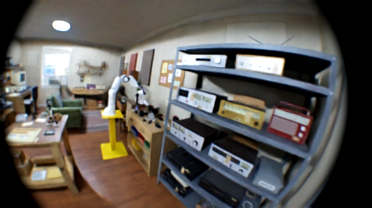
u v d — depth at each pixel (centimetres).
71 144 154.3
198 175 99.6
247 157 65.6
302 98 57.1
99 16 137.8
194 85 145.7
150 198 107.1
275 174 48.1
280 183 39.5
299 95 59.2
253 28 84.6
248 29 88.7
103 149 174.4
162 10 126.9
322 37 33.5
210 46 75.4
